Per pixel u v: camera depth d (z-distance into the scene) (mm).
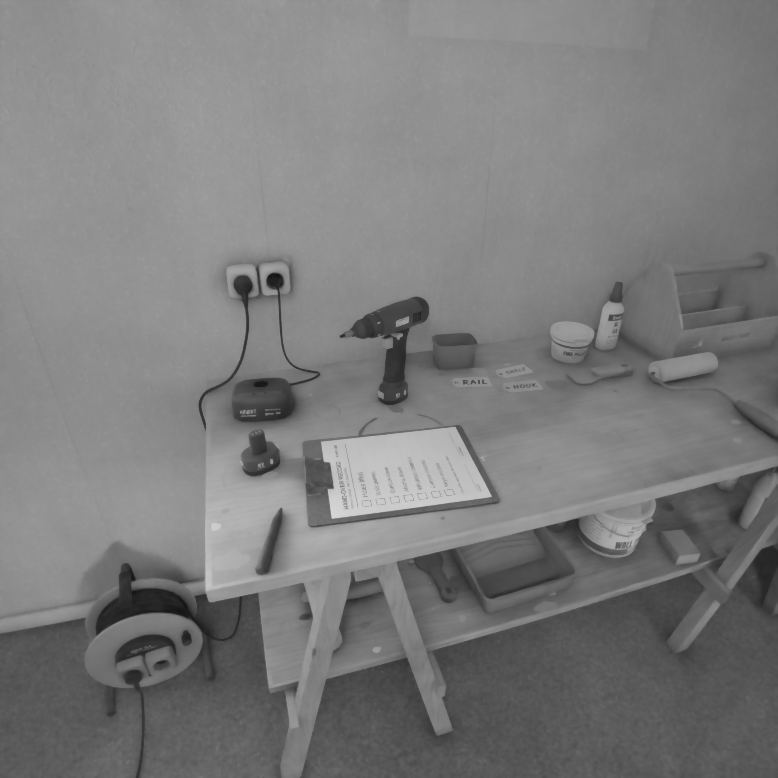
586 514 877
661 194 1385
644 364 1301
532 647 1469
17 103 897
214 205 1087
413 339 1390
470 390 1187
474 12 1040
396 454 976
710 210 1458
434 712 1191
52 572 1428
